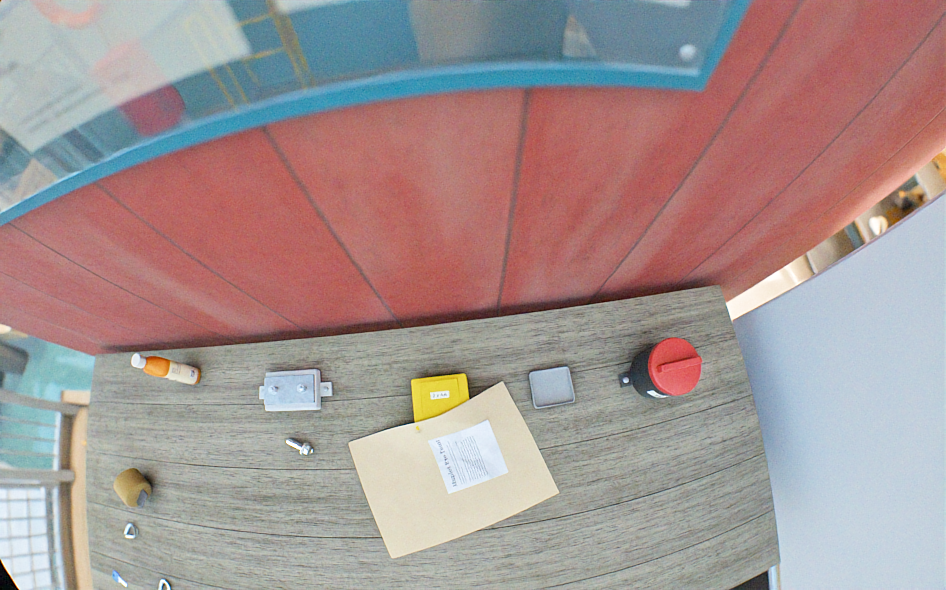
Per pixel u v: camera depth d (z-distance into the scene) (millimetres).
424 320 666
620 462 532
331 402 569
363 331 684
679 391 490
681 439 543
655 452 536
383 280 477
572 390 572
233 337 627
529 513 502
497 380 590
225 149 220
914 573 226
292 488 506
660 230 446
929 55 149
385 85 187
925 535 233
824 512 460
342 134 236
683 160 310
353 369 594
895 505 306
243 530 467
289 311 536
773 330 654
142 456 499
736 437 538
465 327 627
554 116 249
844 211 451
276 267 398
